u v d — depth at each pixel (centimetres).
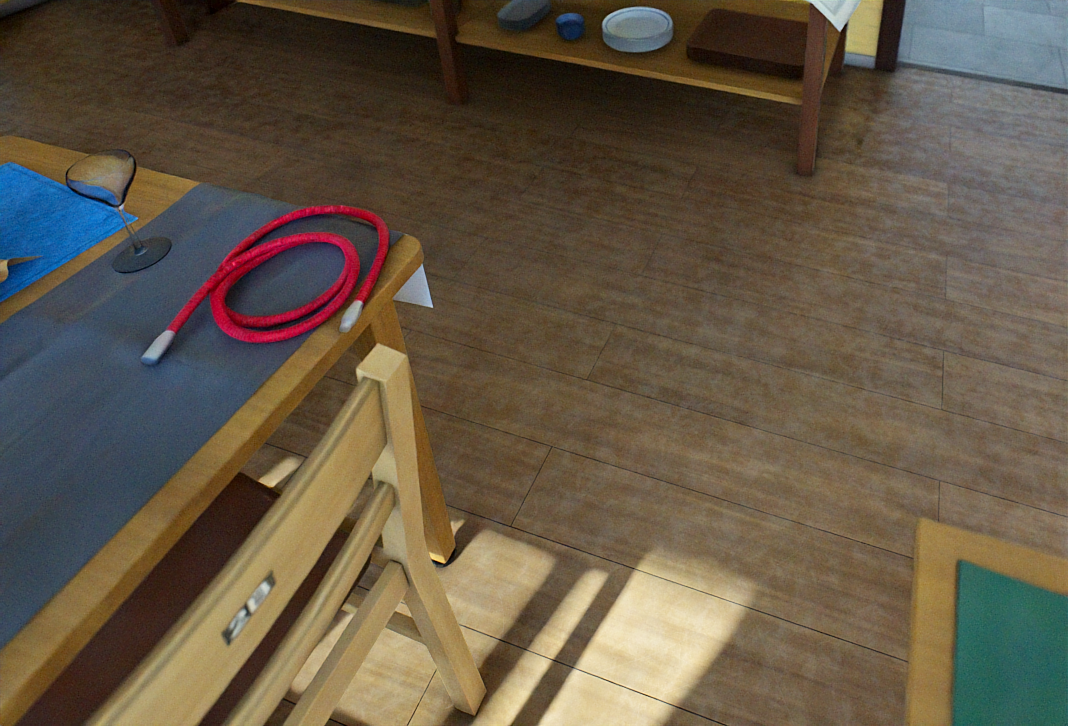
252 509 90.1
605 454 141.2
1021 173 223.5
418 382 153.0
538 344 162.4
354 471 68.8
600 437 144.2
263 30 281.3
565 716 106.8
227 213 97.7
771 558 126.5
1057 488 139.3
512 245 188.2
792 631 117.3
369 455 71.5
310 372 78.7
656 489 135.9
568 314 169.9
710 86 215.9
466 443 141.9
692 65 223.5
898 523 132.5
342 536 88.0
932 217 204.4
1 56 257.1
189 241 93.5
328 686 78.5
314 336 82.3
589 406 149.9
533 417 147.2
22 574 60.6
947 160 227.6
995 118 249.3
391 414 72.8
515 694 108.8
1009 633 53.4
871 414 151.1
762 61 216.8
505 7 241.5
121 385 75.9
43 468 68.2
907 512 134.2
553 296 174.3
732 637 116.2
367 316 86.4
